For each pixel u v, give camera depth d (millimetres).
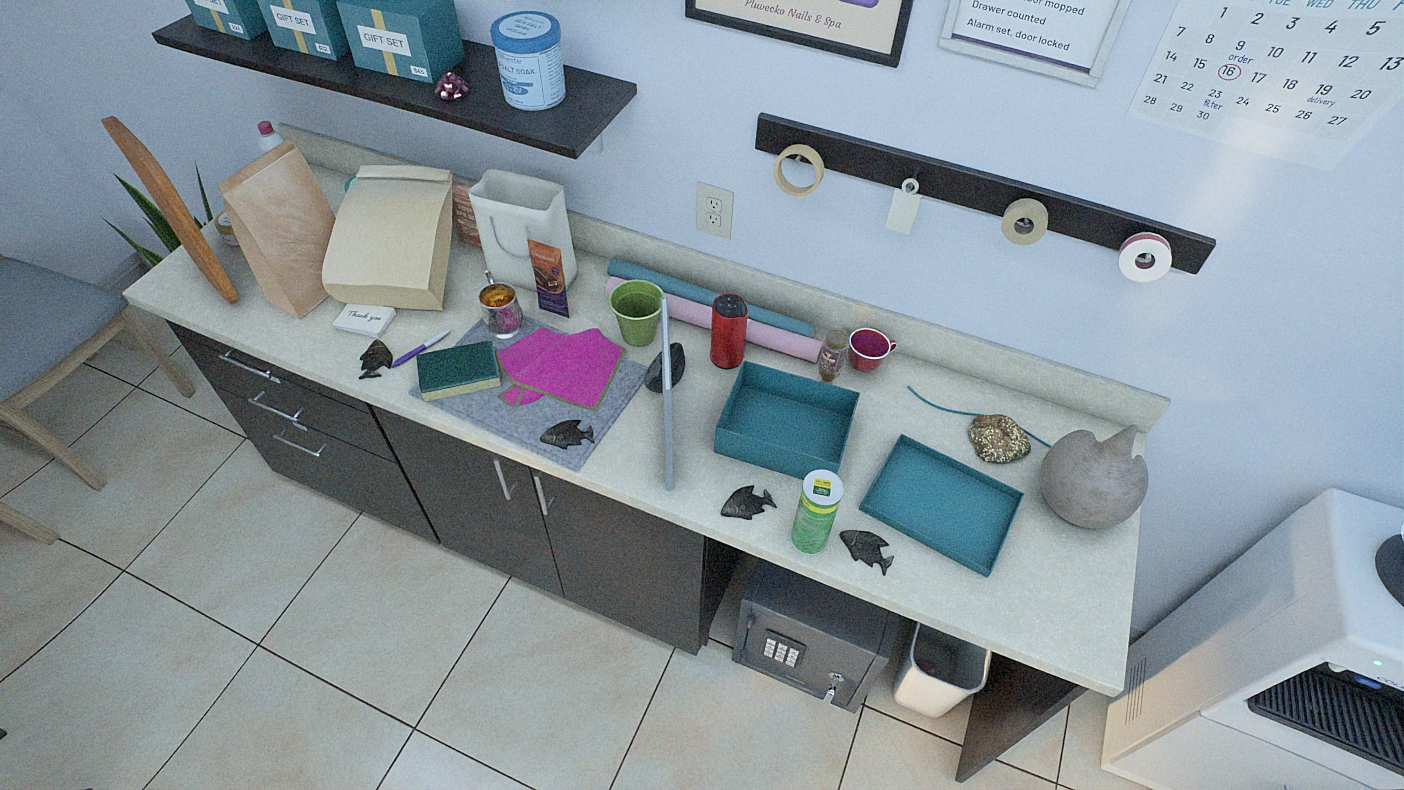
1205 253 1226
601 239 1779
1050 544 1390
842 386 1602
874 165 1357
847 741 2018
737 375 1500
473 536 2043
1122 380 1505
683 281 1728
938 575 1344
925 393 1599
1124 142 1170
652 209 1670
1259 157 1099
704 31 1318
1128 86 1107
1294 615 1381
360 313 1660
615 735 2007
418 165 1853
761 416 1540
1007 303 1481
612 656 2134
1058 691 1448
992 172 1298
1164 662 1837
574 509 1660
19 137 2447
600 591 1969
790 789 1941
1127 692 1985
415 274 1586
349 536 2330
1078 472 1318
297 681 2055
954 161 1311
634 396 1565
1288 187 1113
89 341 2226
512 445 1479
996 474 1480
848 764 1983
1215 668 1588
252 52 1487
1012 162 1271
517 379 1558
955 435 1534
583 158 1642
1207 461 1563
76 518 2324
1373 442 1369
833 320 1672
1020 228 1299
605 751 1981
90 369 2690
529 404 1537
